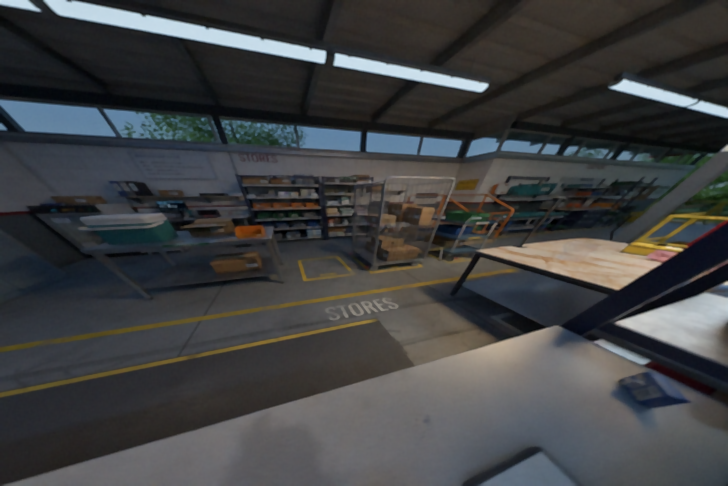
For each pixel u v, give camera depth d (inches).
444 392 12.19
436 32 57.19
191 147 100.69
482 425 10.43
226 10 49.96
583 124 132.40
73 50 63.00
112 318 53.92
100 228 47.22
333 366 38.15
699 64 71.98
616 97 97.18
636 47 63.39
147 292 62.35
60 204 89.45
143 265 95.48
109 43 60.23
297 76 77.53
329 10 47.38
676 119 125.47
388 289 69.39
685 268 12.21
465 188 154.38
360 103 100.65
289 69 73.21
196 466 8.92
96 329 49.48
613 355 14.89
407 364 38.49
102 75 76.82
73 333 48.08
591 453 9.28
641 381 11.71
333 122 112.06
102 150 93.86
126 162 99.14
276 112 102.28
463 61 70.29
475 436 9.96
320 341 44.72
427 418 10.78
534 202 167.11
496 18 49.63
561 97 97.52
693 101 80.21
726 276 20.75
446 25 55.61
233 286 72.57
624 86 67.77
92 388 34.09
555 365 14.05
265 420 10.73
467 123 129.95
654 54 66.64
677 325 17.17
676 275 12.56
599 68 75.16
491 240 134.83
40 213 86.03
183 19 42.57
